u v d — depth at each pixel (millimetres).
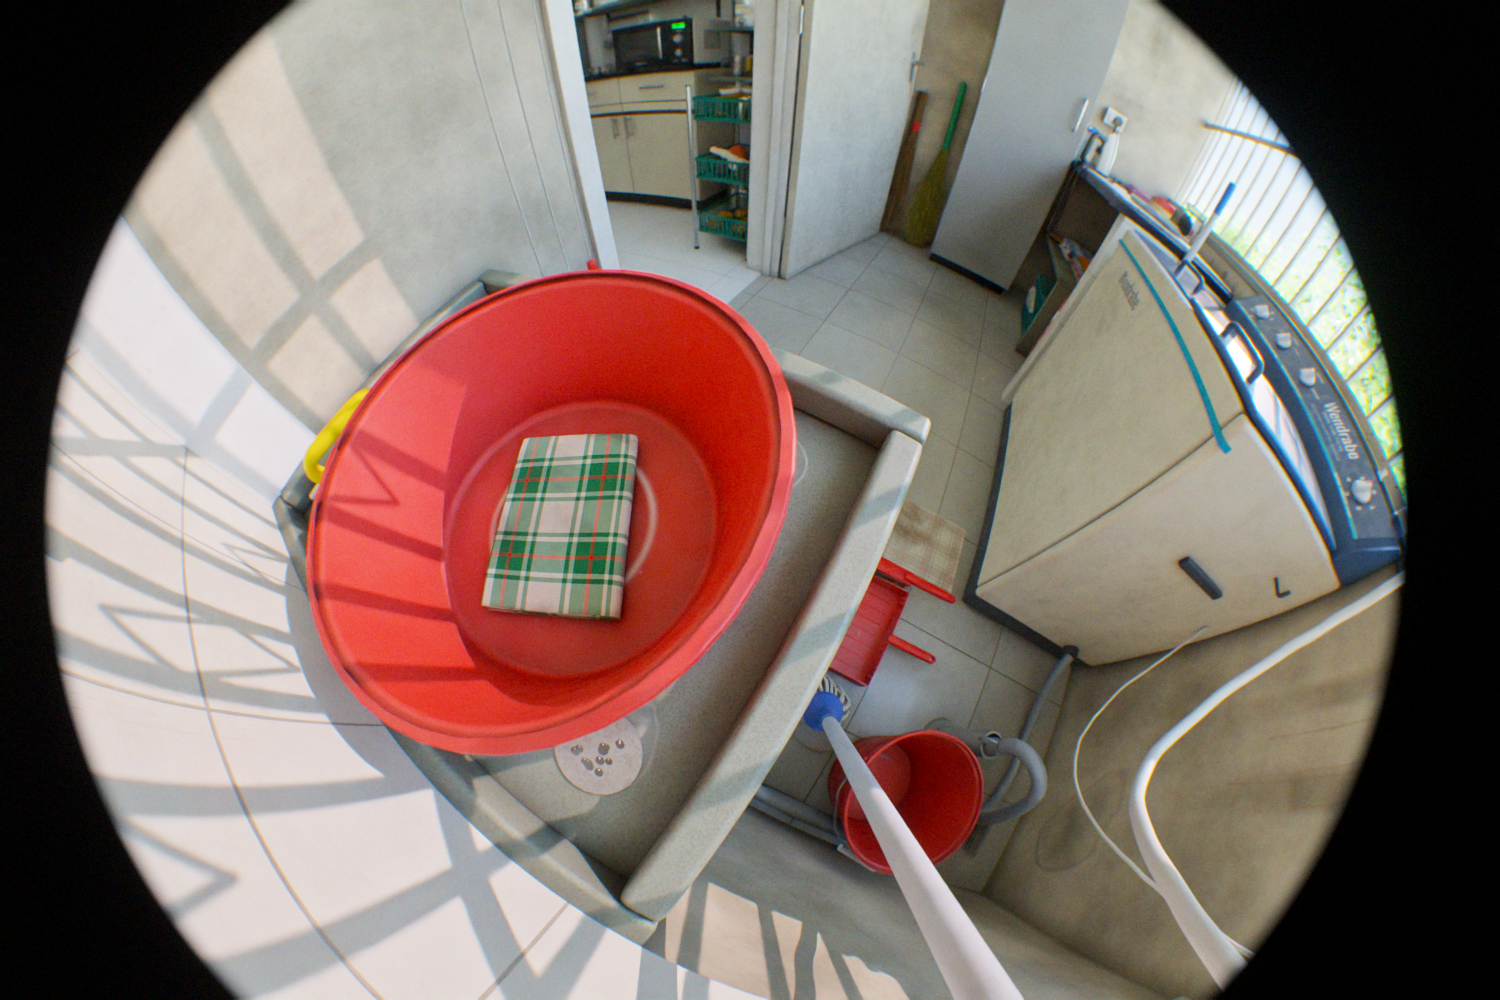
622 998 105
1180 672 413
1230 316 319
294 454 316
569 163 451
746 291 1390
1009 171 931
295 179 135
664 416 370
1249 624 264
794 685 239
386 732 209
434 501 314
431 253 367
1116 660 612
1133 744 452
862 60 658
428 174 281
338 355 323
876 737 705
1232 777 178
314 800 98
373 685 151
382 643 190
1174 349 298
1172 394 302
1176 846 209
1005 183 989
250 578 178
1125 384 433
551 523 314
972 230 1279
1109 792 440
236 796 54
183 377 123
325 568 180
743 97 928
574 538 308
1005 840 626
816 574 316
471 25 145
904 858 165
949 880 600
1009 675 808
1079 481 526
